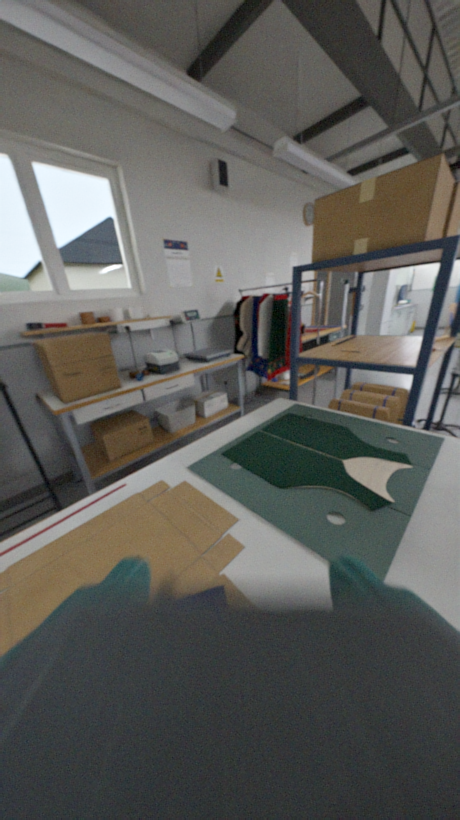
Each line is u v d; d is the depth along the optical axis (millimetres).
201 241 2713
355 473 754
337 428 1010
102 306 2195
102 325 2005
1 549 624
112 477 2352
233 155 2722
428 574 481
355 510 629
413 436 913
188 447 997
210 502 704
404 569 494
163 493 756
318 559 528
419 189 833
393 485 696
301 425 1058
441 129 7137
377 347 1371
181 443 2825
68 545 613
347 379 1969
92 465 1995
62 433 2127
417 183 832
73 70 1671
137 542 604
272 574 508
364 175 4560
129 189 2123
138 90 2001
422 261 1349
